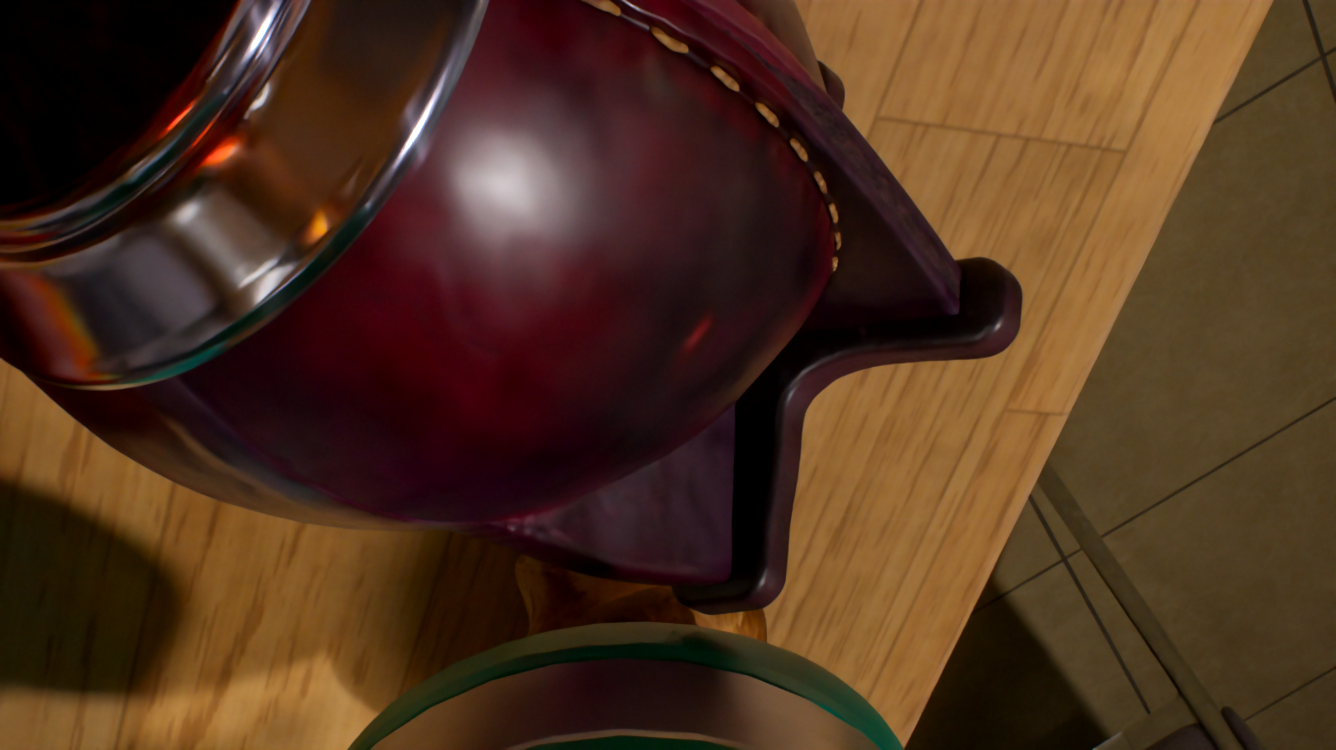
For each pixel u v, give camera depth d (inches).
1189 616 72.59
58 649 11.96
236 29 6.66
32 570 11.57
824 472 12.89
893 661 14.14
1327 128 60.97
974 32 11.26
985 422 13.04
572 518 8.96
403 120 6.77
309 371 7.17
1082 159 12.01
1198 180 60.72
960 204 11.94
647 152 7.30
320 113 6.73
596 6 7.09
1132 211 12.36
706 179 7.56
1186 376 65.43
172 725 12.57
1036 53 11.46
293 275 6.88
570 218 7.17
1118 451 66.56
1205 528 70.04
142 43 9.30
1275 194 61.93
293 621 12.35
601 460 8.16
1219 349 65.14
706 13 7.44
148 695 12.37
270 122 6.72
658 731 7.40
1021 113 11.68
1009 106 11.63
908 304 9.59
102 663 12.12
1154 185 12.29
